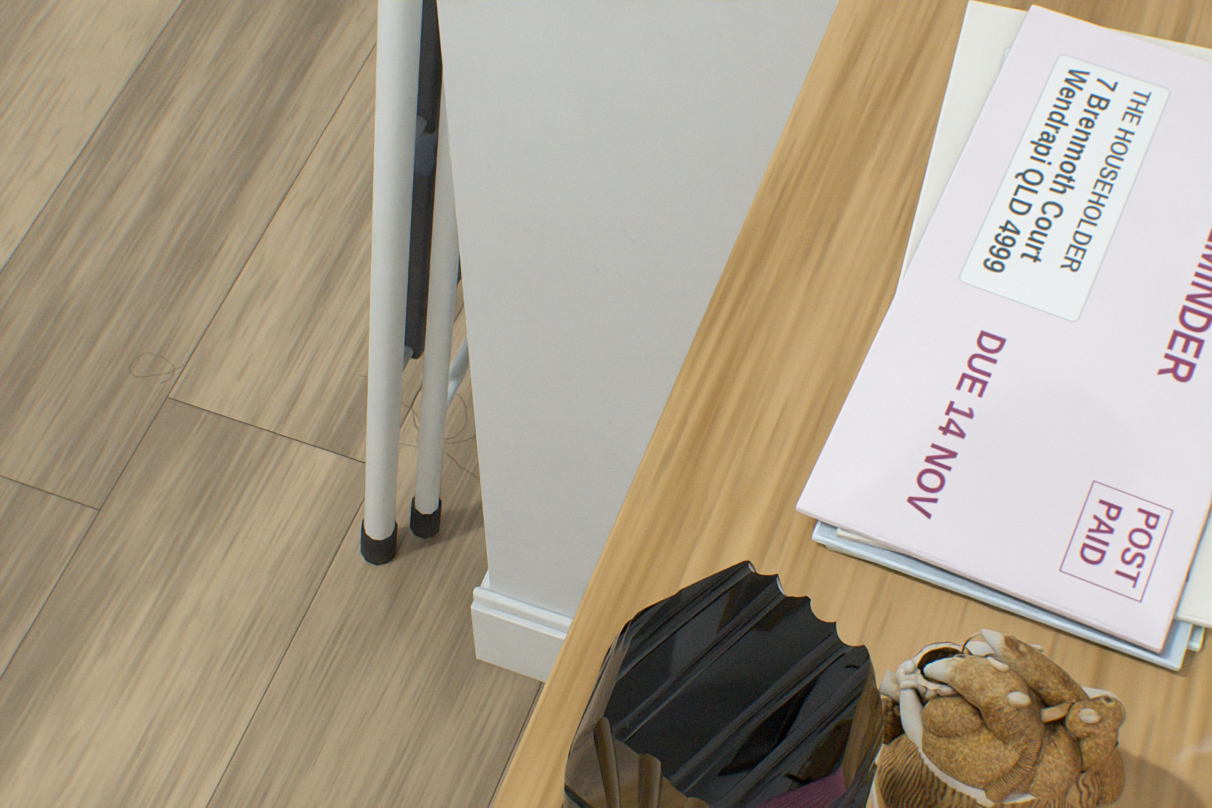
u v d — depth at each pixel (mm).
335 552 1524
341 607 1499
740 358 645
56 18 1817
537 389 1182
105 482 1555
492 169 1034
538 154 1011
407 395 1601
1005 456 611
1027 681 522
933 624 594
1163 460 611
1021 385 625
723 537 610
